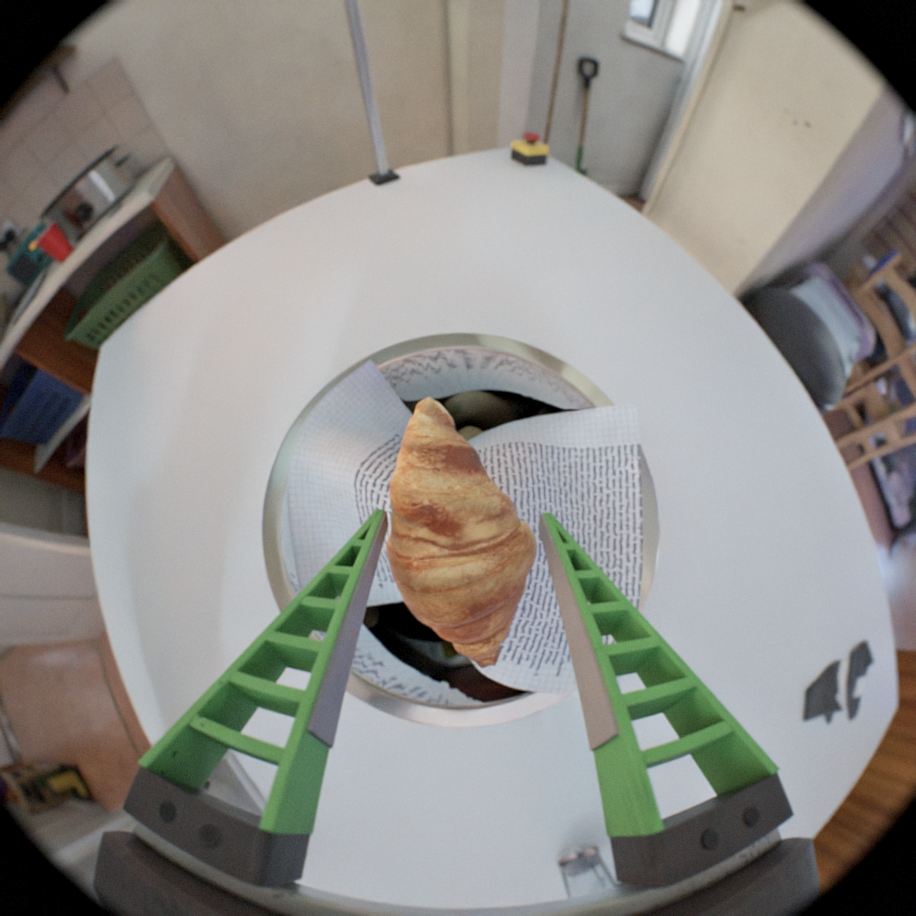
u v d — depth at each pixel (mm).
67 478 866
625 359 367
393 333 385
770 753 180
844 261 866
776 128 171
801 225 300
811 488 301
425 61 618
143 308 462
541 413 264
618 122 1091
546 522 122
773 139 193
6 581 285
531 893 146
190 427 355
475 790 217
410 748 236
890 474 835
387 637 218
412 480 117
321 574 91
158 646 259
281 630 71
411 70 643
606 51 628
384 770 226
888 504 880
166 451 345
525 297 401
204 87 363
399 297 406
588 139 1195
